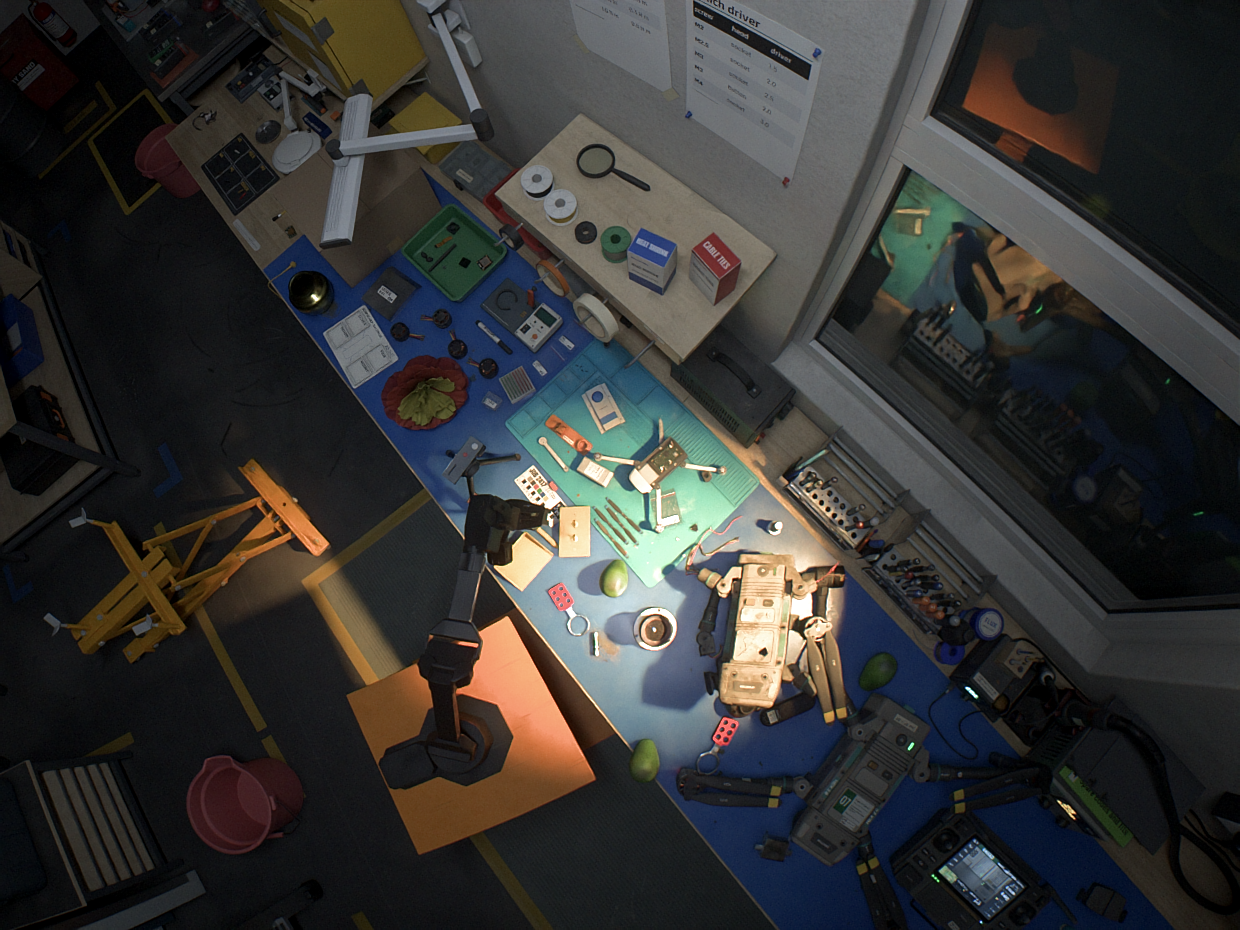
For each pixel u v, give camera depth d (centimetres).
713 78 83.8
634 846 129.5
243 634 227.3
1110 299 41.9
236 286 320.9
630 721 105.5
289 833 166.9
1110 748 43.8
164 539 222.4
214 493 267.2
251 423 277.6
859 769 67.9
